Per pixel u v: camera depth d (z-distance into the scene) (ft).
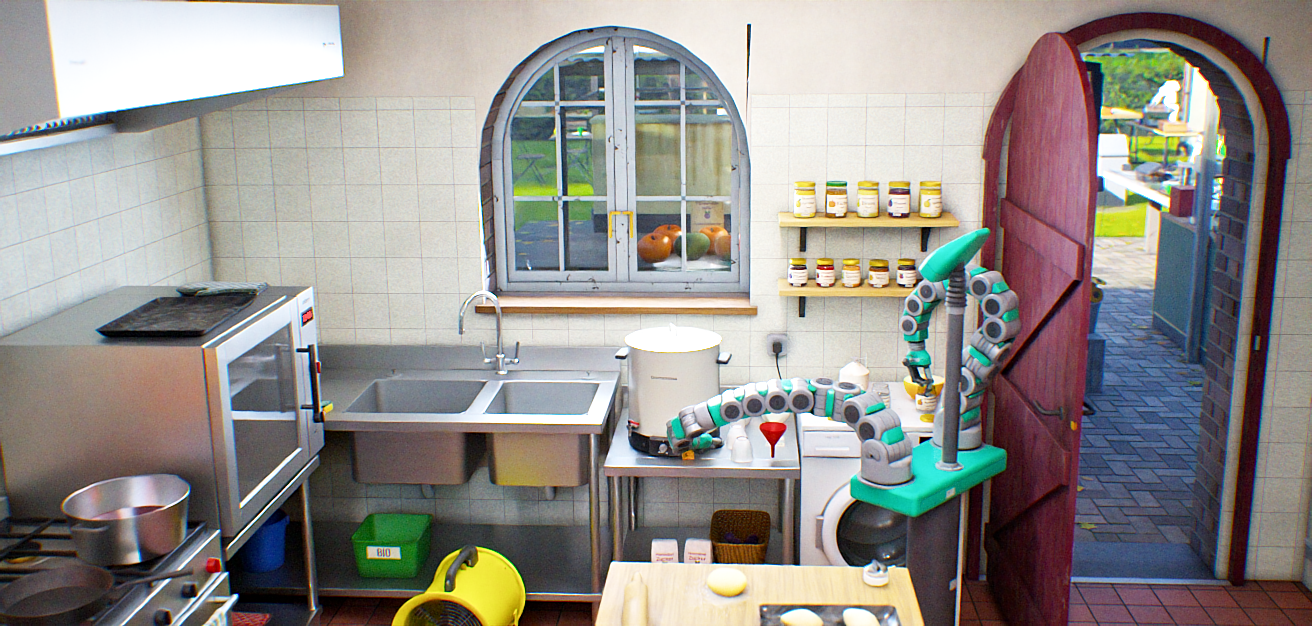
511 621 14.880
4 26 7.900
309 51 12.544
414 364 16.726
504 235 17.222
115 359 11.553
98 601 9.728
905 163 15.728
